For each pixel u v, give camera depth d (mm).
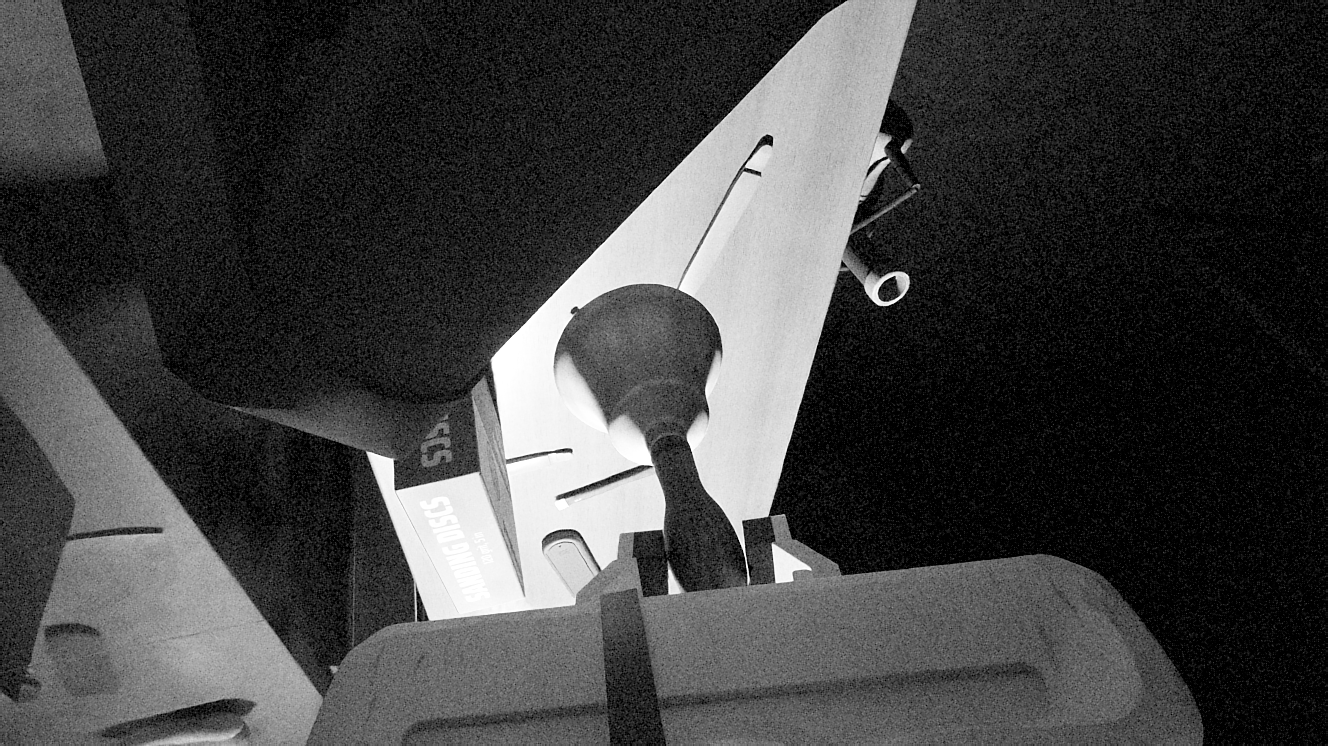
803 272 511
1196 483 3734
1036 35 1664
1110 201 2109
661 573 242
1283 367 3072
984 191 1966
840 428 2610
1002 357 2536
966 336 2402
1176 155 2041
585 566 709
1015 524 3563
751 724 146
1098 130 1909
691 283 489
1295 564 4363
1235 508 4122
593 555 715
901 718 160
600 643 191
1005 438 2942
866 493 2723
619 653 176
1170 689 147
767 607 194
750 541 238
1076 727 139
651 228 453
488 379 512
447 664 193
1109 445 3202
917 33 1591
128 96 61
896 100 1699
